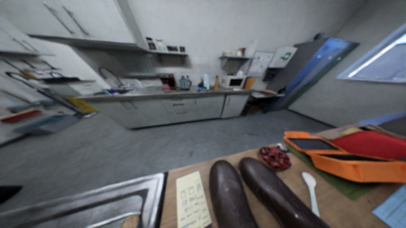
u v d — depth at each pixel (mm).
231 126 1561
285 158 257
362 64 1301
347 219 182
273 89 1817
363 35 1187
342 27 1326
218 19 932
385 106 1135
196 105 1279
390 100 1100
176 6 798
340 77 1495
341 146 334
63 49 1760
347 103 1406
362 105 1286
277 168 250
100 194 206
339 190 225
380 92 1149
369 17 1130
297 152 328
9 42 1091
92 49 877
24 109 1230
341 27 1323
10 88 1161
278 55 1342
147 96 951
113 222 172
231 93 1274
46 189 703
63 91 1502
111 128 1423
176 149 1085
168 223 171
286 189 186
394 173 210
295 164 287
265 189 190
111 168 862
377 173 209
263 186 196
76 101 1655
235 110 1650
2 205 617
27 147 1055
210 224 171
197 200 202
